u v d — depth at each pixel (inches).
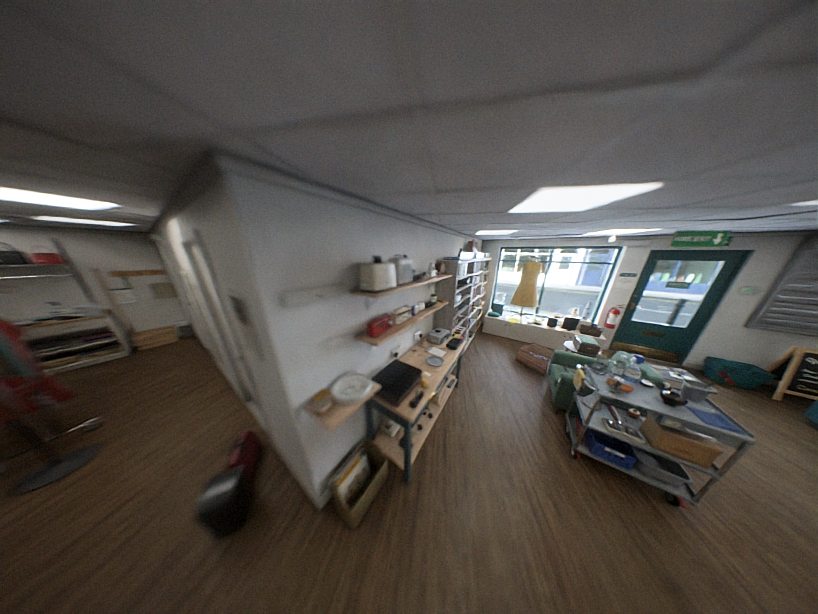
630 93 15.02
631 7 9.89
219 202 30.05
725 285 107.14
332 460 53.78
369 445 62.87
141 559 43.96
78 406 86.60
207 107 17.16
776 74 13.33
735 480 60.90
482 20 10.51
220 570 42.58
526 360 123.86
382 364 67.09
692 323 117.68
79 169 30.73
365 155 25.16
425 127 19.54
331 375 47.73
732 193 38.69
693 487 58.92
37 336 101.99
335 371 48.64
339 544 46.57
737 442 43.01
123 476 60.04
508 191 39.29
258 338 40.21
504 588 40.71
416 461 65.36
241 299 38.02
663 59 12.57
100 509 52.35
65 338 118.14
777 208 50.08
